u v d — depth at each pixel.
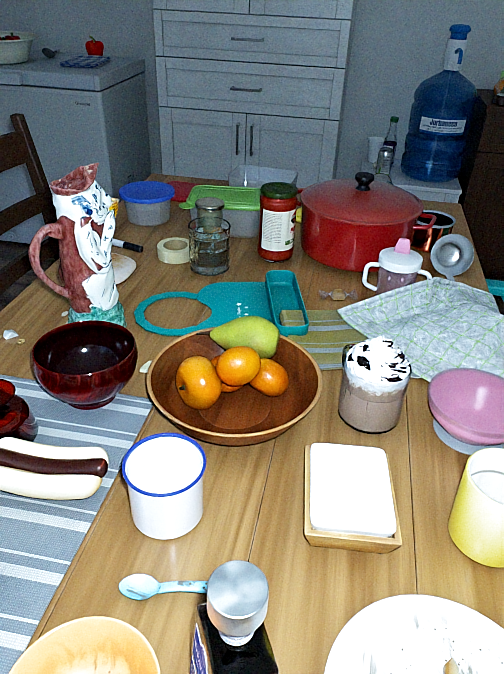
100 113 2.367
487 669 0.484
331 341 0.879
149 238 1.208
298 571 0.562
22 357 0.841
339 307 0.993
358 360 0.689
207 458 0.684
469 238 1.263
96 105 2.350
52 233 0.763
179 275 1.073
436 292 1.004
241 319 0.771
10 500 0.620
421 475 0.672
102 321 0.783
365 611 0.516
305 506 0.583
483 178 2.399
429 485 0.660
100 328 0.790
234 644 0.371
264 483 0.654
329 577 0.557
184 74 2.353
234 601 0.348
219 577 0.361
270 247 1.106
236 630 0.347
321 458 0.640
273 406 0.749
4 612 0.514
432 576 0.562
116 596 0.534
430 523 0.615
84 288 0.807
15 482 0.596
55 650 0.456
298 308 0.972
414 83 2.595
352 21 2.238
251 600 0.349
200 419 0.722
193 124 2.461
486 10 2.389
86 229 0.763
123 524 0.601
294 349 0.786
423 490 0.653
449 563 0.575
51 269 1.076
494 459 0.587
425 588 0.551
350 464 0.640
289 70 2.257
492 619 0.527
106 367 0.790
